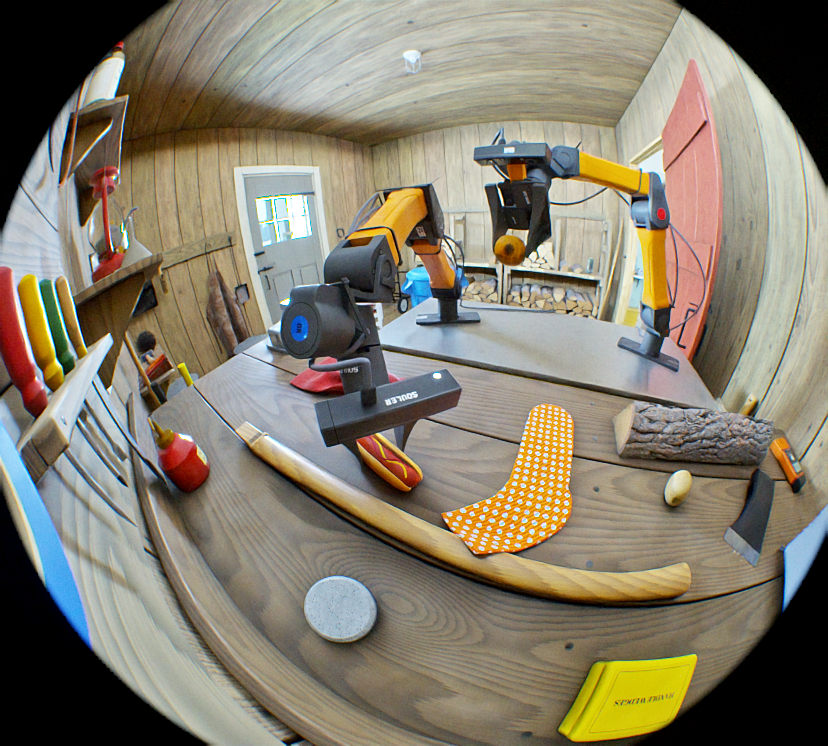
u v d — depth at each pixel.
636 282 2.272
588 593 0.135
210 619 0.076
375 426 0.194
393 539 0.242
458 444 0.366
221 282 1.705
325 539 0.238
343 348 0.246
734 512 0.119
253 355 0.698
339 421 0.177
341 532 0.248
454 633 0.142
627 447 0.280
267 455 0.326
